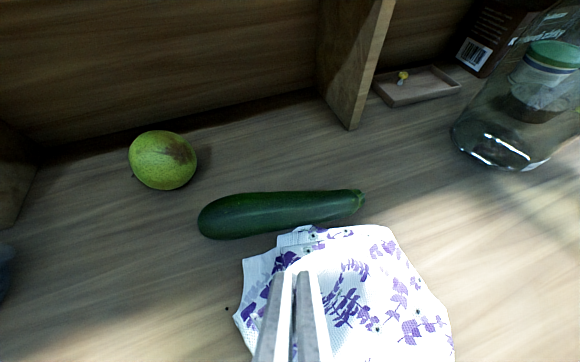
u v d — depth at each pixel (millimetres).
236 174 296
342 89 319
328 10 290
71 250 239
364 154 313
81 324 198
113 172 303
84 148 331
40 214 266
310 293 76
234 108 383
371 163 303
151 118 354
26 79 260
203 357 183
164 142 236
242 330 185
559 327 190
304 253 205
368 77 269
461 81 419
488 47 393
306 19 320
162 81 316
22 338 193
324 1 293
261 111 376
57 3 222
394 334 175
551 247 231
